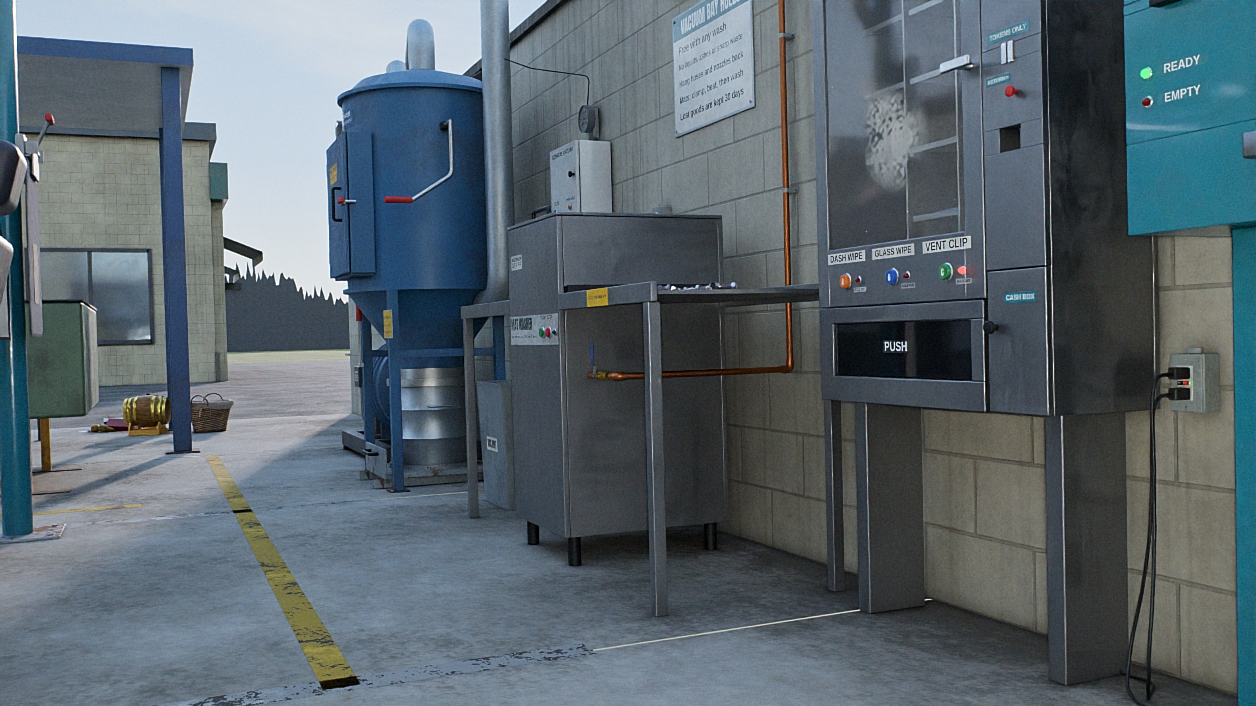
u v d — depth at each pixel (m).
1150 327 2.272
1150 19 1.910
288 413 11.758
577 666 2.467
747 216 3.844
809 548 3.547
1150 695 2.158
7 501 4.327
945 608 2.890
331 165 5.750
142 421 9.322
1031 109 2.174
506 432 4.716
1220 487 2.168
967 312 2.364
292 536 4.228
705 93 4.086
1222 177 1.792
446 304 5.528
